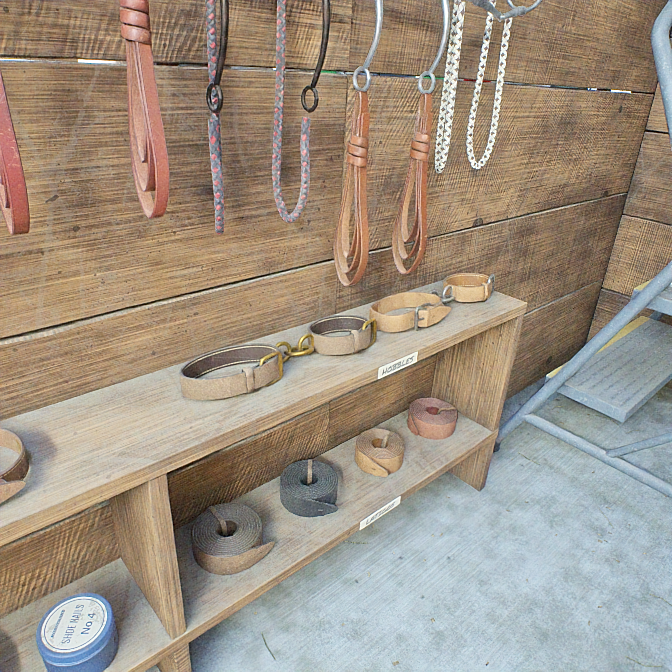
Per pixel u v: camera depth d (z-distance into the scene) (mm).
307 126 665
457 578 1004
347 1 718
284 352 771
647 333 1445
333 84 755
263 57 667
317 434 1025
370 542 1072
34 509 493
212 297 749
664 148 1517
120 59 559
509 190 1165
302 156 680
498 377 1095
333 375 743
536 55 1054
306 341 830
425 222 845
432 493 1208
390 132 862
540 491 1230
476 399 1154
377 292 990
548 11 1028
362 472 1009
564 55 1120
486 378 1119
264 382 693
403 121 872
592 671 849
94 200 595
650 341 1400
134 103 526
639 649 886
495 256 1228
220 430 618
